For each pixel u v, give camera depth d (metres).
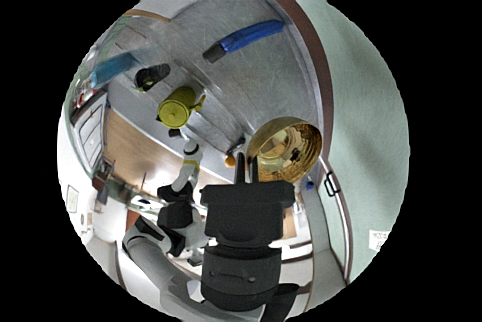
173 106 0.294
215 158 2.080
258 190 0.110
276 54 0.228
